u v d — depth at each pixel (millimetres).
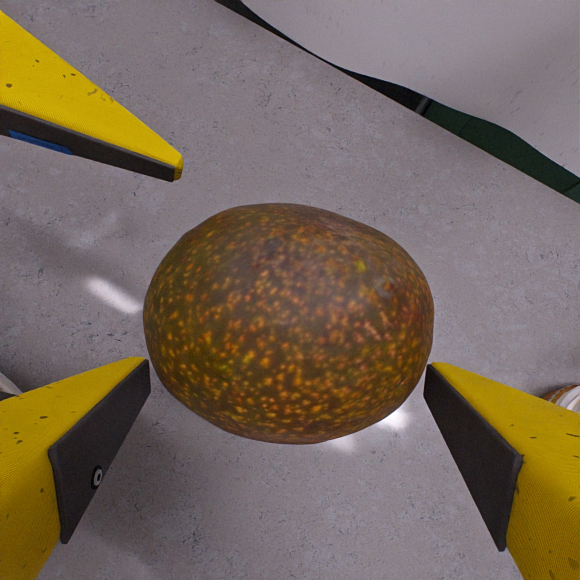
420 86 432
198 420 357
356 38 403
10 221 385
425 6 356
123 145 131
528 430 89
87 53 428
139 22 439
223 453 352
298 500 348
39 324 367
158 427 354
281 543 340
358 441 360
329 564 339
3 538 68
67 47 428
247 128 419
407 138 427
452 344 383
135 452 349
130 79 424
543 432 88
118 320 371
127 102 418
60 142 136
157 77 426
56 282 376
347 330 98
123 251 385
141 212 394
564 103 377
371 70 433
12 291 372
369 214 407
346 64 435
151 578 330
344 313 98
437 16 360
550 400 352
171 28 440
